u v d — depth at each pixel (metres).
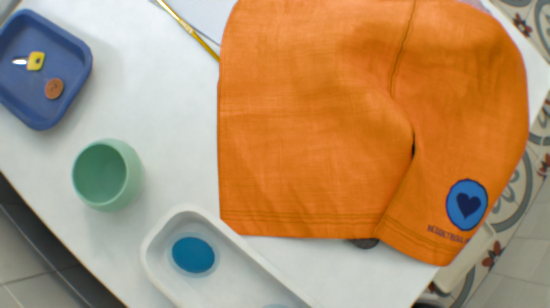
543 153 1.269
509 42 0.365
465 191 0.409
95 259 0.410
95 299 0.583
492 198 0.411
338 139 0.400
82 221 0.413
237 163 0.415
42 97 0.422
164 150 0.419
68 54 0.426
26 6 0.436
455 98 0.398
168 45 0.428
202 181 0.416
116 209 0.371
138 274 0.408
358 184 0.391
